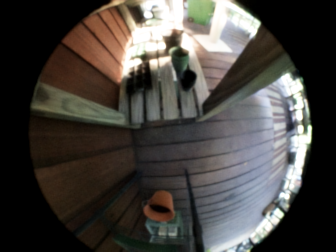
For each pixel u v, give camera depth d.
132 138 0.739
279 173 0.502
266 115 0.606
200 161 0.679
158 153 0.711
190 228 0.646
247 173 0.620
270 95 0.584
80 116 0.181
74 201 0.102
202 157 0.684
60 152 0.122
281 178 0.474
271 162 0.569
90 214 0.136
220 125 0.672
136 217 0.456
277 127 0.564
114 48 0.368
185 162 0.690
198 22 0.669
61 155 0.124
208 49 0.681
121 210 0.347
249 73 0.093
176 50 0.351
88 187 0.209
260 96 0.619
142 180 0.718
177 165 0.695
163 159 0.706
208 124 0.682
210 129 0.679
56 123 0.112
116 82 0.498
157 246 0.109
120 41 0.401
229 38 0.658
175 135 0.704
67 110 0.124
